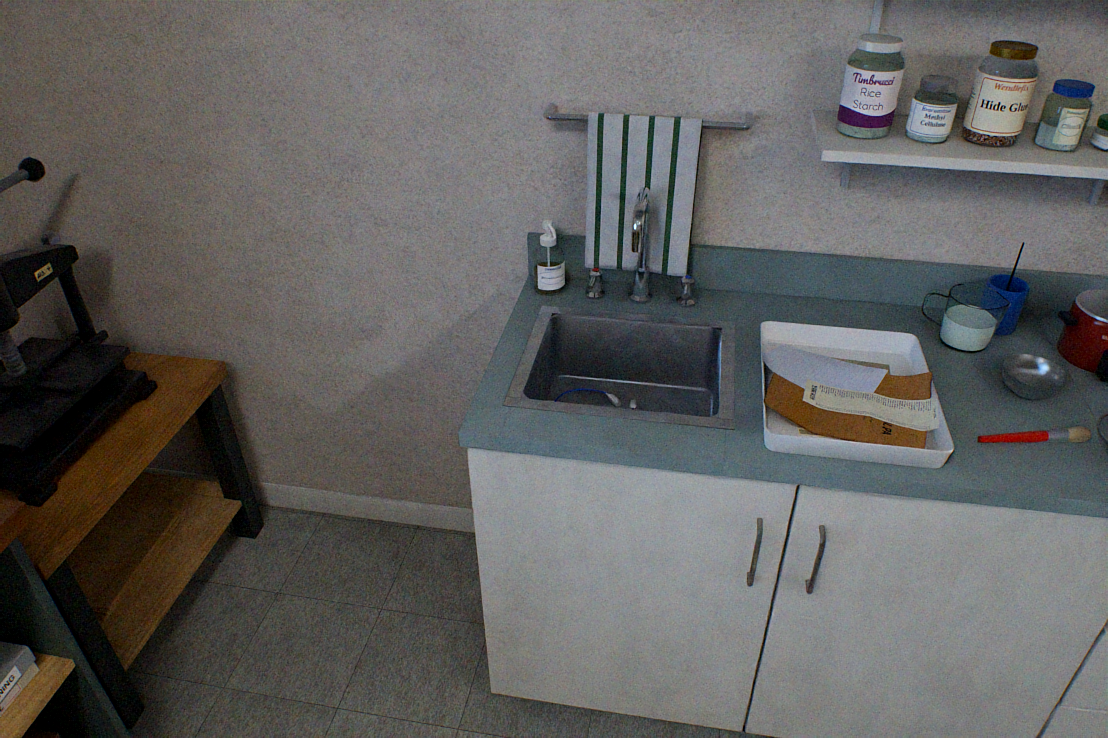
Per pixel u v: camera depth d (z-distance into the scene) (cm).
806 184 166.0
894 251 170.7
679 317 169.6
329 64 169.7
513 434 138.8
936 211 164.2
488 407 145.1
